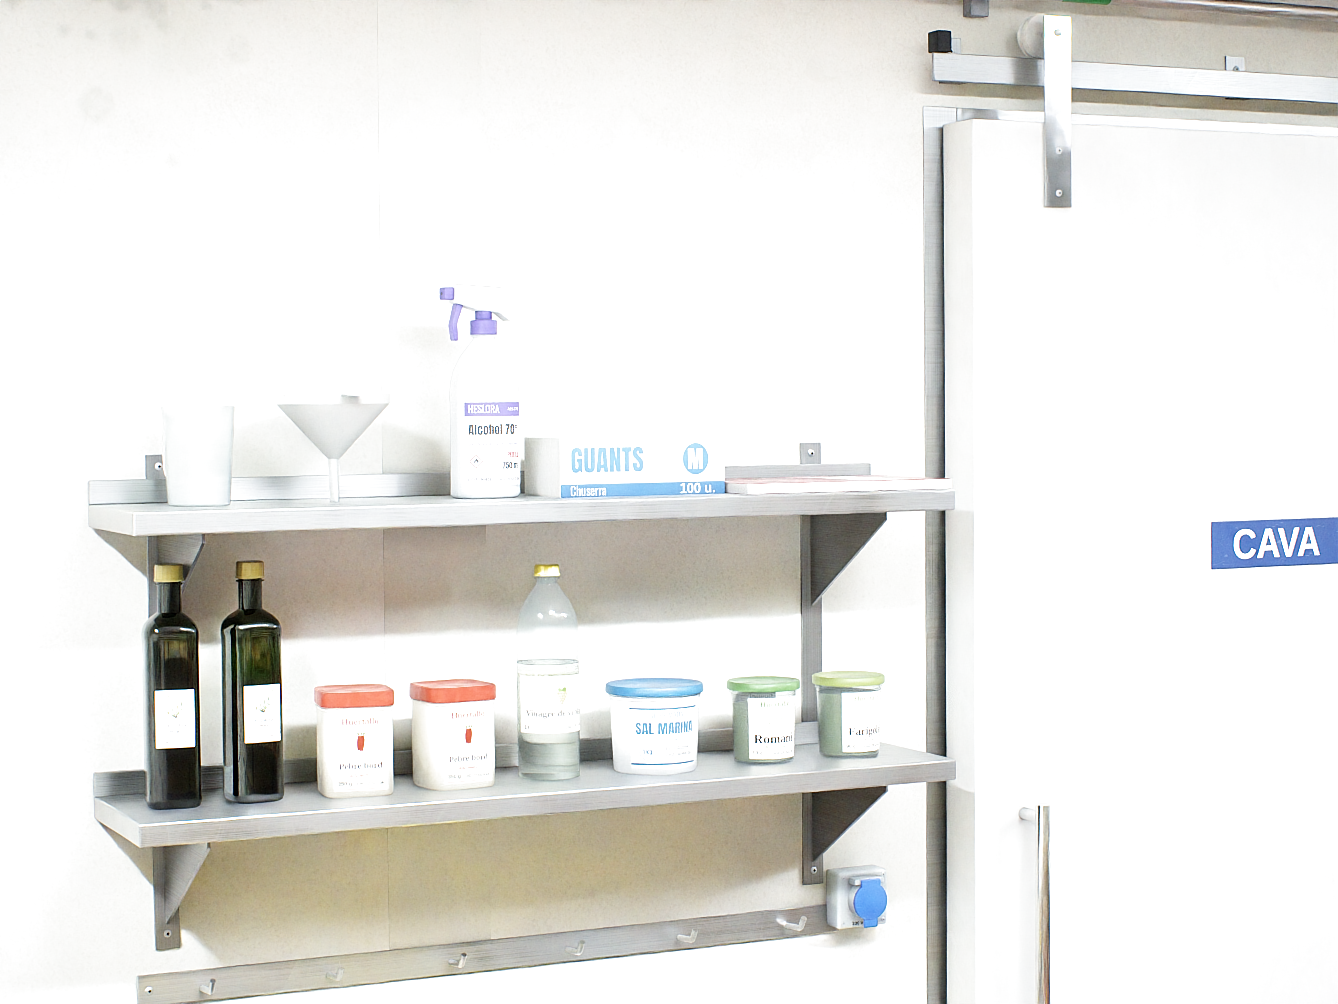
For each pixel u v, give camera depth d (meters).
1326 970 3.889
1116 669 3.703
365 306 3.295
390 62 3.298
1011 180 3.600
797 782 3.315
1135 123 3.797
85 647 3.152
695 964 3.528
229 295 3.217
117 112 3.149
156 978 3.196
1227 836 3.799
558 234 3.407
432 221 3.329
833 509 3.326
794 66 3.552
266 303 3.238
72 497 3.139
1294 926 3.859
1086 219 3.657
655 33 3.460
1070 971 3.685
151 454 3.180
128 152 3.156
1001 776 3.623
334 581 3.288
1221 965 3.802
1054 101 3.621
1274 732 3.831
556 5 3.396
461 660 3.365
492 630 3.384
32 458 3.117
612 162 3.438
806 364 3.575
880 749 3.518
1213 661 3.777
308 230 3.259
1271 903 3.839
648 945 3.490
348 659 3.299
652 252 3.468
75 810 3.152
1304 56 3.935
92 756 3.160
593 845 3.456
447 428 3.347
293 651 3.267
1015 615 3.625
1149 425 3.715
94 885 3.165
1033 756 3.645
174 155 3.181
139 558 3.178
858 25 3.594
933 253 3.653
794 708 3.405
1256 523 3.801
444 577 3.352
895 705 3.653
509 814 3.143
